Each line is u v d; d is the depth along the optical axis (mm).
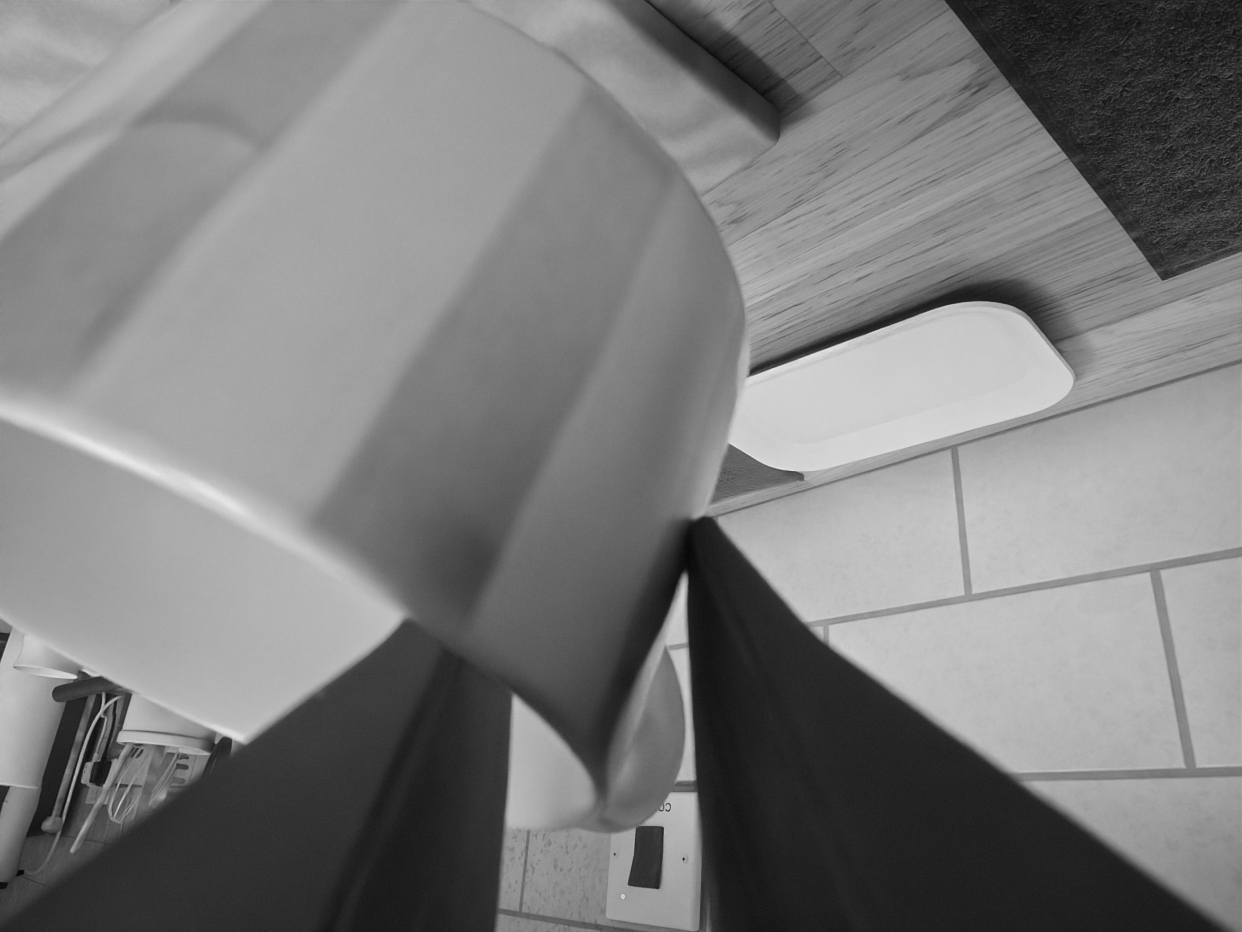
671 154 316
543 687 67
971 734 476
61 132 71
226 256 62
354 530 58
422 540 60
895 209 359
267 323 60
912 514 551
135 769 1591
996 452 522
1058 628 461
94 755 1744
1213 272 379
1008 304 411
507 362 69
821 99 311
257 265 62
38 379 54
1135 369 454
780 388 486
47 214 63
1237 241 353
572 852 675
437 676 61
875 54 292
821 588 585
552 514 69
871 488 582
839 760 52
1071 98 297
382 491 59
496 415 67
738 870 67
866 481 587
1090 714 435
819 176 345
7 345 55
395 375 63
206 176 65
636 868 602
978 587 502
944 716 491
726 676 70
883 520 566
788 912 53
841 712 57
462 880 65
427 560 60
